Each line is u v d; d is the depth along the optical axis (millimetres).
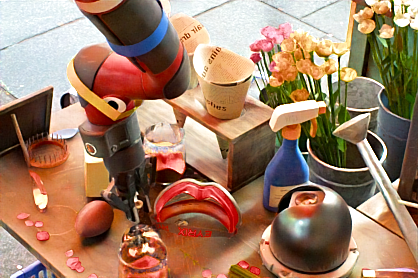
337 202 1499
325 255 1491
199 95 1743
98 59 1429
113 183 1562
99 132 1476
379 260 1576
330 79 1708
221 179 1730
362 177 1782
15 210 1661
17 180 1732
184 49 1370
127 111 1466
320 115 1755
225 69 1717
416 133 1608
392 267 1562
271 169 1626
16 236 1618
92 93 1444
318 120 1813
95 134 1475
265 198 1666
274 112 1567
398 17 1830
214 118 1681
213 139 1835
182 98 1733
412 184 1667
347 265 1536
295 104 1567
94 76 1429
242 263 1558
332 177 1787
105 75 1426
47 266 1569
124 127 1498
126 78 1415
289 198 1579
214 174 1742
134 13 1198
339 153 1925
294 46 1681
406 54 1899
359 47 2583
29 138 1799
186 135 1844
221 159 1781
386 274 1528
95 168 1650
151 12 1231
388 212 1711
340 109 1784
